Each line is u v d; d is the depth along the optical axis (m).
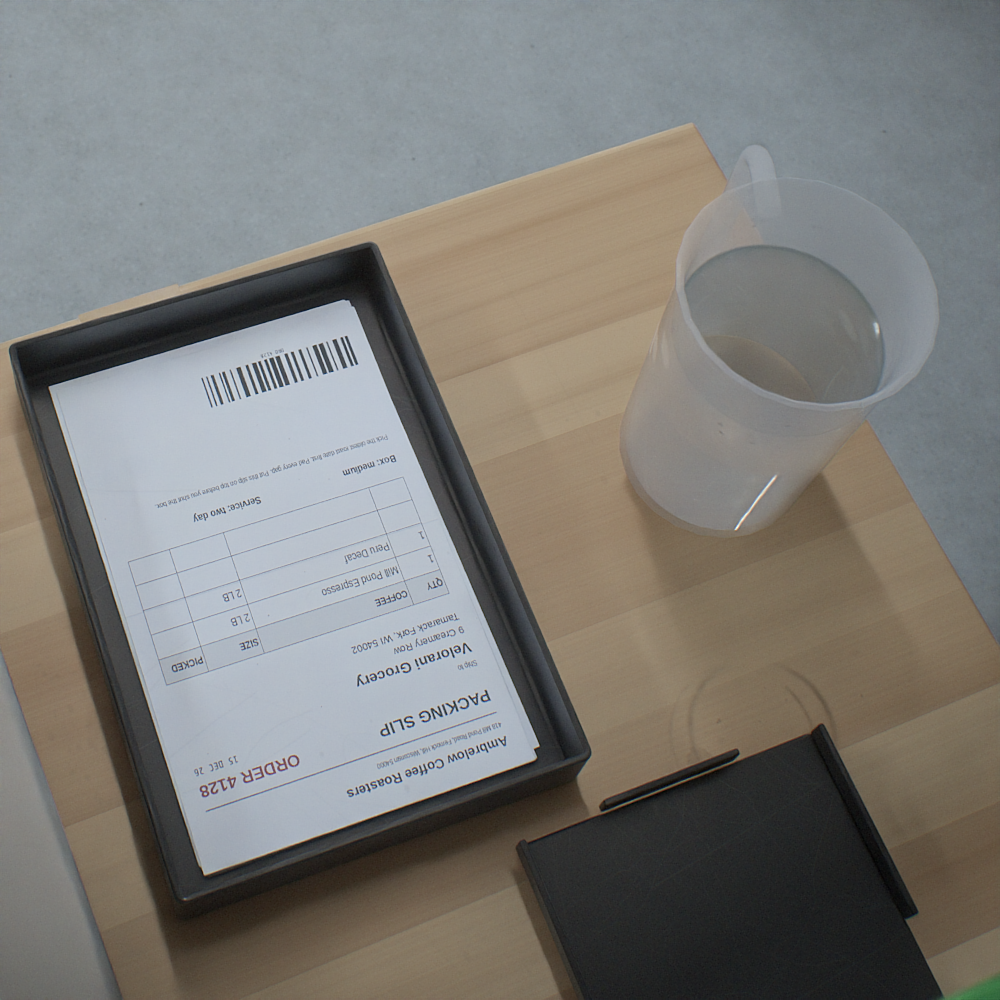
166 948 0.707
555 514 0.805
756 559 0.799
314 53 2.025
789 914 0.714
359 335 0.835
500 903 0.721
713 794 0.736
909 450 1.820
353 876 0.724
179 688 0.750
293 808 0.728
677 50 2.053
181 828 0.726
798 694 0.770
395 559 0.782
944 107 2.032
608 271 0.868
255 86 1.999
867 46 2.069
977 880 0.735
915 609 0.791
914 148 2.003
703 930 0.710
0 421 0.813
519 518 0.803
